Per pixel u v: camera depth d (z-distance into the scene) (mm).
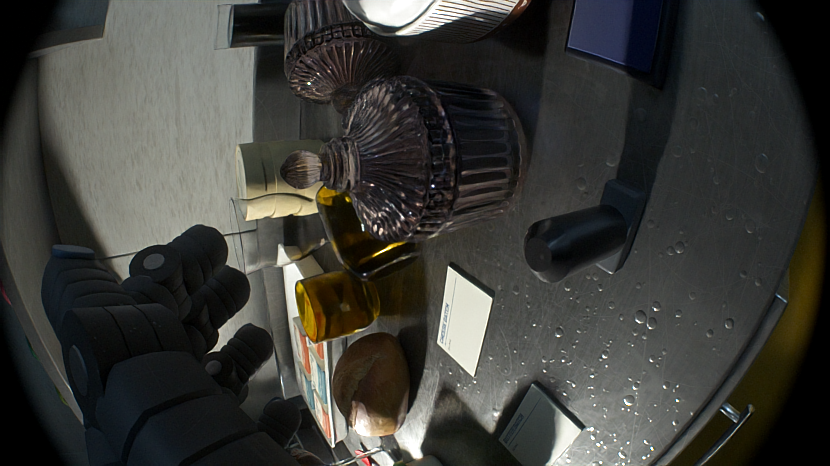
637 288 177
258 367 156
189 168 583
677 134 143
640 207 163
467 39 199
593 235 145
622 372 189
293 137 602
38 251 356
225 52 530
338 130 471
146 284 96
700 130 132
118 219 534
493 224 269
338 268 551
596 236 146
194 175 594
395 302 417
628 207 163
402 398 392
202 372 58
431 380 380
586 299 209
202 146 581
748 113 107
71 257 63
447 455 380
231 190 647
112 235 536
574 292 216
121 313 54
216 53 522
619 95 167
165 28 449
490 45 236
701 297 143
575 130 197
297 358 777
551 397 241
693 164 139
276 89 549
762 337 136
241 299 150
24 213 315
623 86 163
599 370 204
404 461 489
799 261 509
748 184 114
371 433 400
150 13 420
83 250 69
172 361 54
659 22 124
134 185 532
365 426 390
